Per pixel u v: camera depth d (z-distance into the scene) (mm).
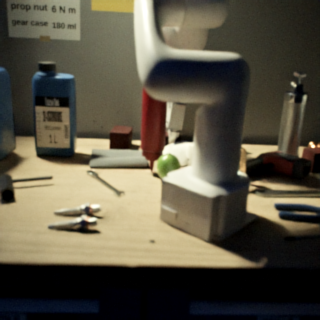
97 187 817
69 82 930
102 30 1114
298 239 639
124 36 1122
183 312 636
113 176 882
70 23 1104
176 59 593
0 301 582
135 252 588
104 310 628
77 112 1182
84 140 1147
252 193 829
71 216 688
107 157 984
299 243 638
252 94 1188
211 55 608
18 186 801
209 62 599
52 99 937
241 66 610
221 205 623
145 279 564
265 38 1140
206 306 601
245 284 574
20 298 583
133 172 913
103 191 799
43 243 599
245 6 1111
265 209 756
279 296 617
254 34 1135
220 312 605
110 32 1117
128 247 600
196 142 657
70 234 628
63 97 937
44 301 585
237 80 606
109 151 1031
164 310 633
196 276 566
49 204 729
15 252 571
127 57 1139
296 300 610
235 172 662
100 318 633
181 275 565
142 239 625
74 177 864
